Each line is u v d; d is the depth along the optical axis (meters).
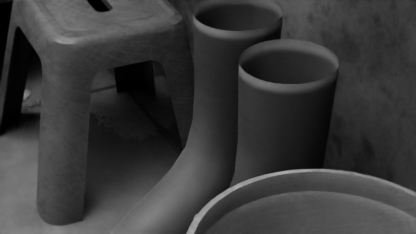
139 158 1.440
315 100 1.016
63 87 1.227
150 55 1.263
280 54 1.089
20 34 1.429
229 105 1.153
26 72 1.483
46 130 1.260
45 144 1.268
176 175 1.212
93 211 1.326
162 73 1.658
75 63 1.217
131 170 1.413
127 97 1.591
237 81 1.134
